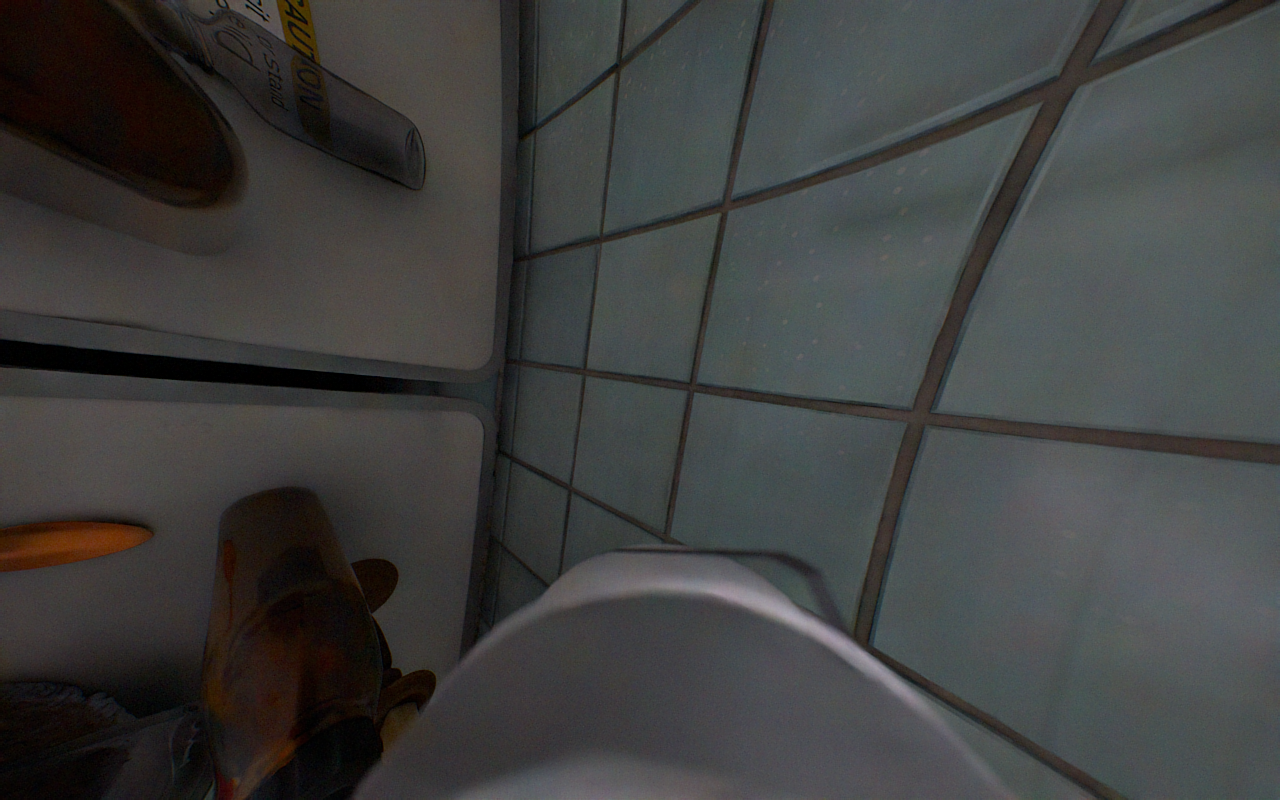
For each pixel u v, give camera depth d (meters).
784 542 0.176
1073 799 0.129
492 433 0.360
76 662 0.225
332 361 0.256
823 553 0.164
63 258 0.195
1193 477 0.112
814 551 0.167
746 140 0.187
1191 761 0.117
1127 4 0.122
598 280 0.266
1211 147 0.113
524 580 0.349
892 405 0.147
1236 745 0.113
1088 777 0.129
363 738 0.137
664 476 0.226
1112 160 0.120
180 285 0.213
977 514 0.133
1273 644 0.109
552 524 0.315
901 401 0.145
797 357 0.170
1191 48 0.116
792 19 0.175
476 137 0.300
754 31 0.187
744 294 0.188
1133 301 0.116
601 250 0.268
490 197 0.315
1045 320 0.124
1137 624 0.118
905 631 0.147
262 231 0.227
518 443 0.354
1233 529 0.110
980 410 0.131
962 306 0.137
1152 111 0.117
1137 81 0.119
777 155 0.177
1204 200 0.112
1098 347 0.119
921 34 0.146
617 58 0.251
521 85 0.329
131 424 0.212
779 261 0.176
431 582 0.348
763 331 0.181
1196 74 0.115
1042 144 0.129
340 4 0.241
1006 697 0.133
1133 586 0.117
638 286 0.239
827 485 0.162
